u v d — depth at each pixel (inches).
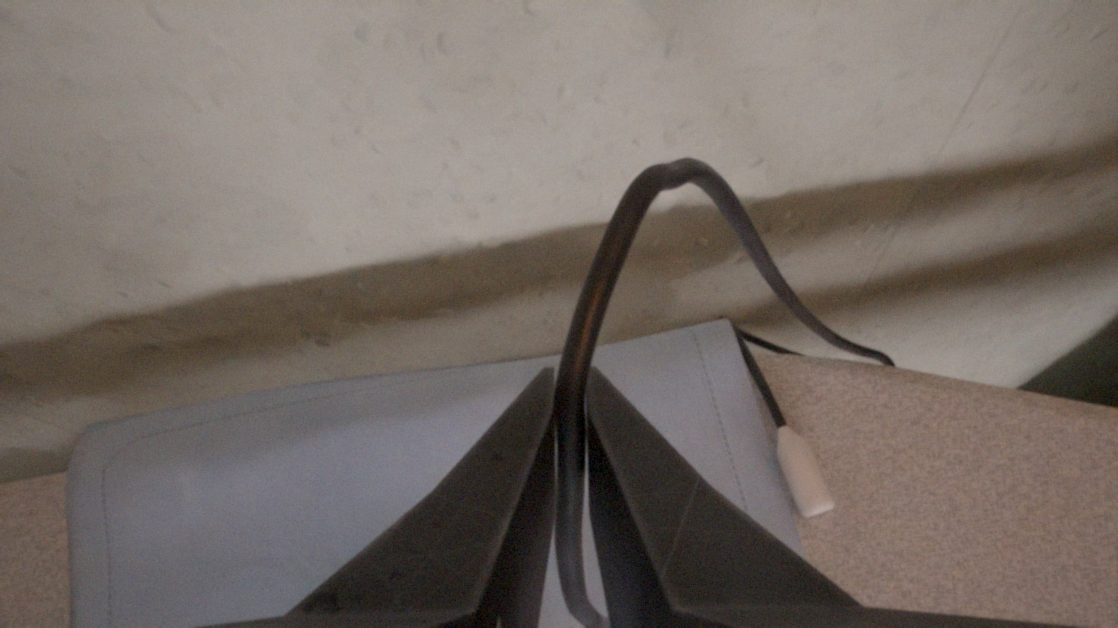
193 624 13.40
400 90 11.48
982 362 30.23
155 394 20.23
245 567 13.64
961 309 24.24
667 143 13.75
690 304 20.47
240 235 14.24
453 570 3.03
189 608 13.50
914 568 12.64
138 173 12.24
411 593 2.91
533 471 3.84
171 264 14.75
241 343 18.31
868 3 11.40
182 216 13.44
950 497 12.95
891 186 16.45
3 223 12.85
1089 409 13.28
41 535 14.29
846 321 23.57
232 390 20.81
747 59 12.08
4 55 9.82
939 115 14.33
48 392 19.08
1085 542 12.52
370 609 2.83
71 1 9.26
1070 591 12.31
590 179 14.39
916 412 13.48
